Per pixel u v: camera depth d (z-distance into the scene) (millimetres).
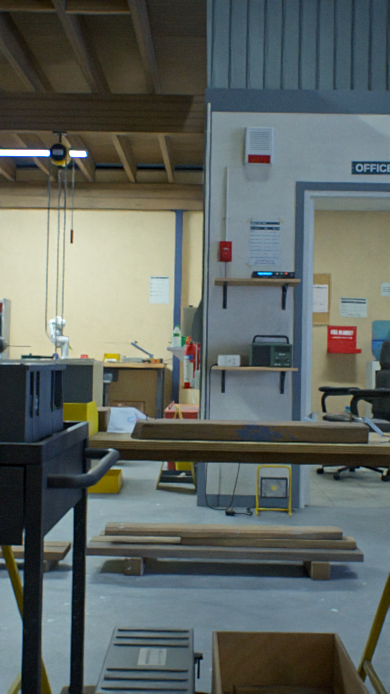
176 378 8568
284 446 1683
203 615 2924
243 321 5170
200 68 5852
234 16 8742
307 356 5260
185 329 5460
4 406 1236
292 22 8732
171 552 3463
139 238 8704
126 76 6047
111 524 3588
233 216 5185
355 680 1868
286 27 8732
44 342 8696
